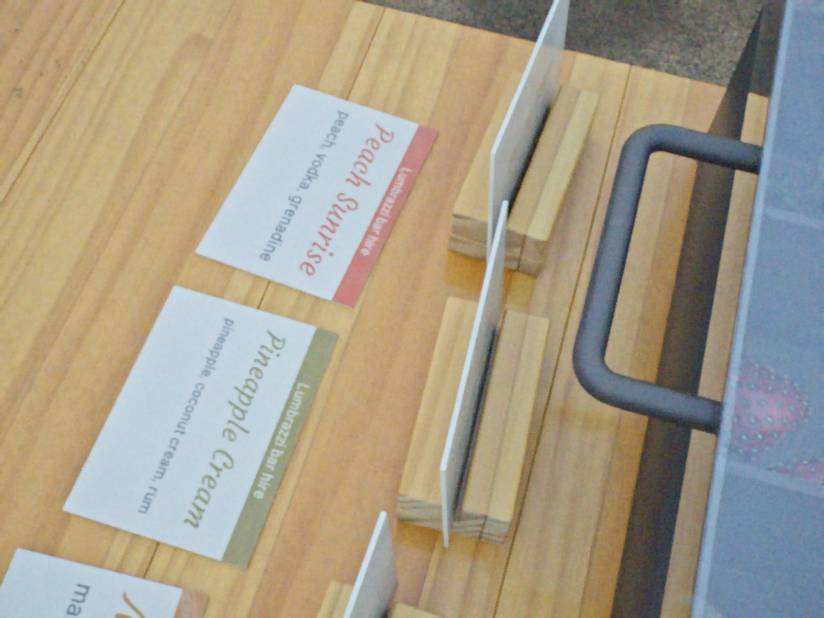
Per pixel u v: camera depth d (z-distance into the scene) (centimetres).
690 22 149.2
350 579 31.8
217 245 37.5
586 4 150.2
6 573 31.5
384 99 41.3
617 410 34.9
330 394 34.8
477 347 29.1
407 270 37.3
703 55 146.1
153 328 35.7
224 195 38.7
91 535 32.2
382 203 38.6
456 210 35.8
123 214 38.1
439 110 41.1
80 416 34.1
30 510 32.5
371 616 27.4
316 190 38.8
